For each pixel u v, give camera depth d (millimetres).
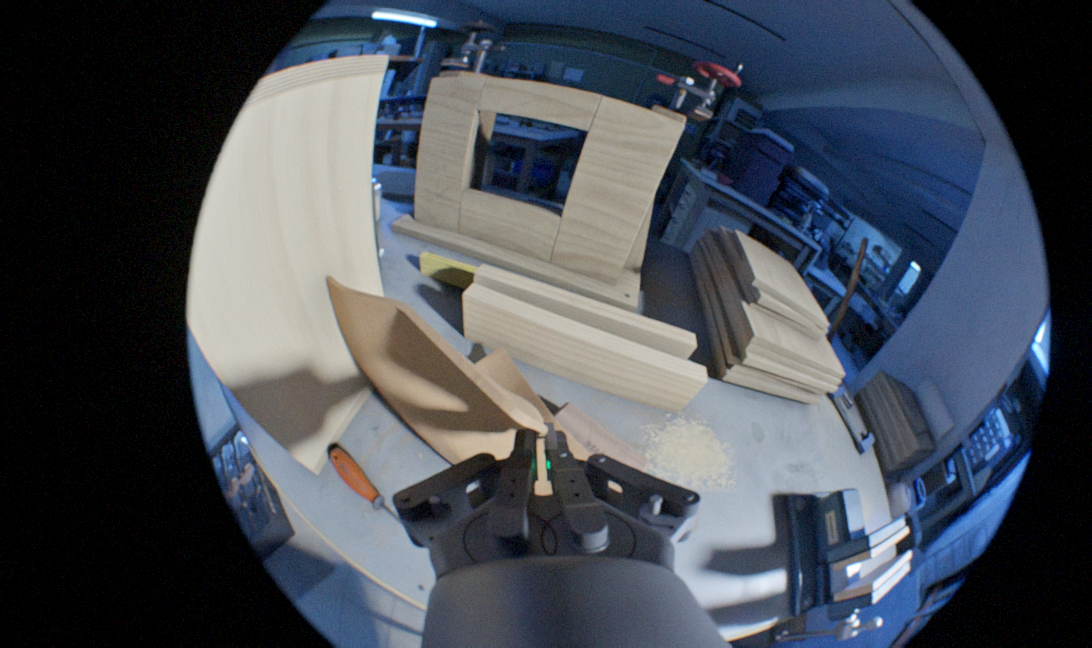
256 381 55
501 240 466
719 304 502
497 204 423
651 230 3257
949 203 1014
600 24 2379
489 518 65
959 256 486
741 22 1254
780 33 1116
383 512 140
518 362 335
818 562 199
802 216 1696
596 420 314
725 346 425
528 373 329
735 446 346
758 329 389
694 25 1707
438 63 2534
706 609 161
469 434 175
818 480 331
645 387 333
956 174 747
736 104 2867
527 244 467
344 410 170
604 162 369
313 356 122
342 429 165
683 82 345
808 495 289
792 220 1698
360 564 85
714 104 3329
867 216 5620
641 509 98
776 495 296
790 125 3261
